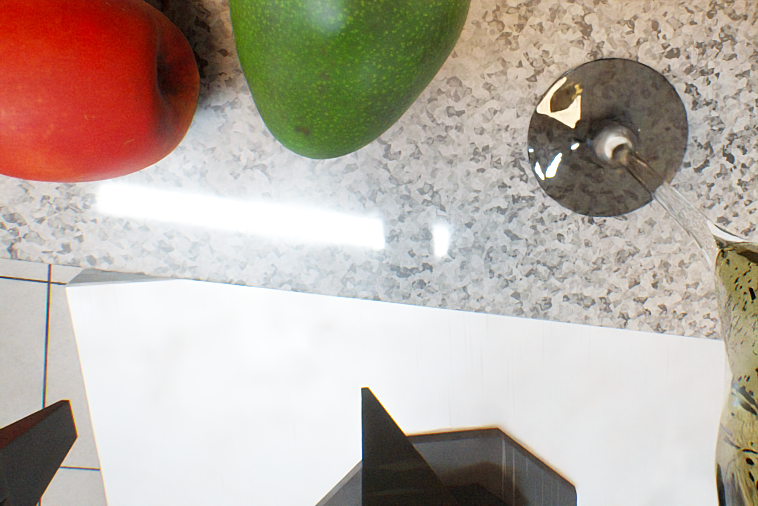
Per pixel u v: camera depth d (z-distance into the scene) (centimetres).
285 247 23.6
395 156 23.3
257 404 43.1
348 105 17.1
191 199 22.8
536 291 25.2
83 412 120.8
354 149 19.1
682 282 25.9
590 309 25.7
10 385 117.9
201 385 42.3
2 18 15.0
